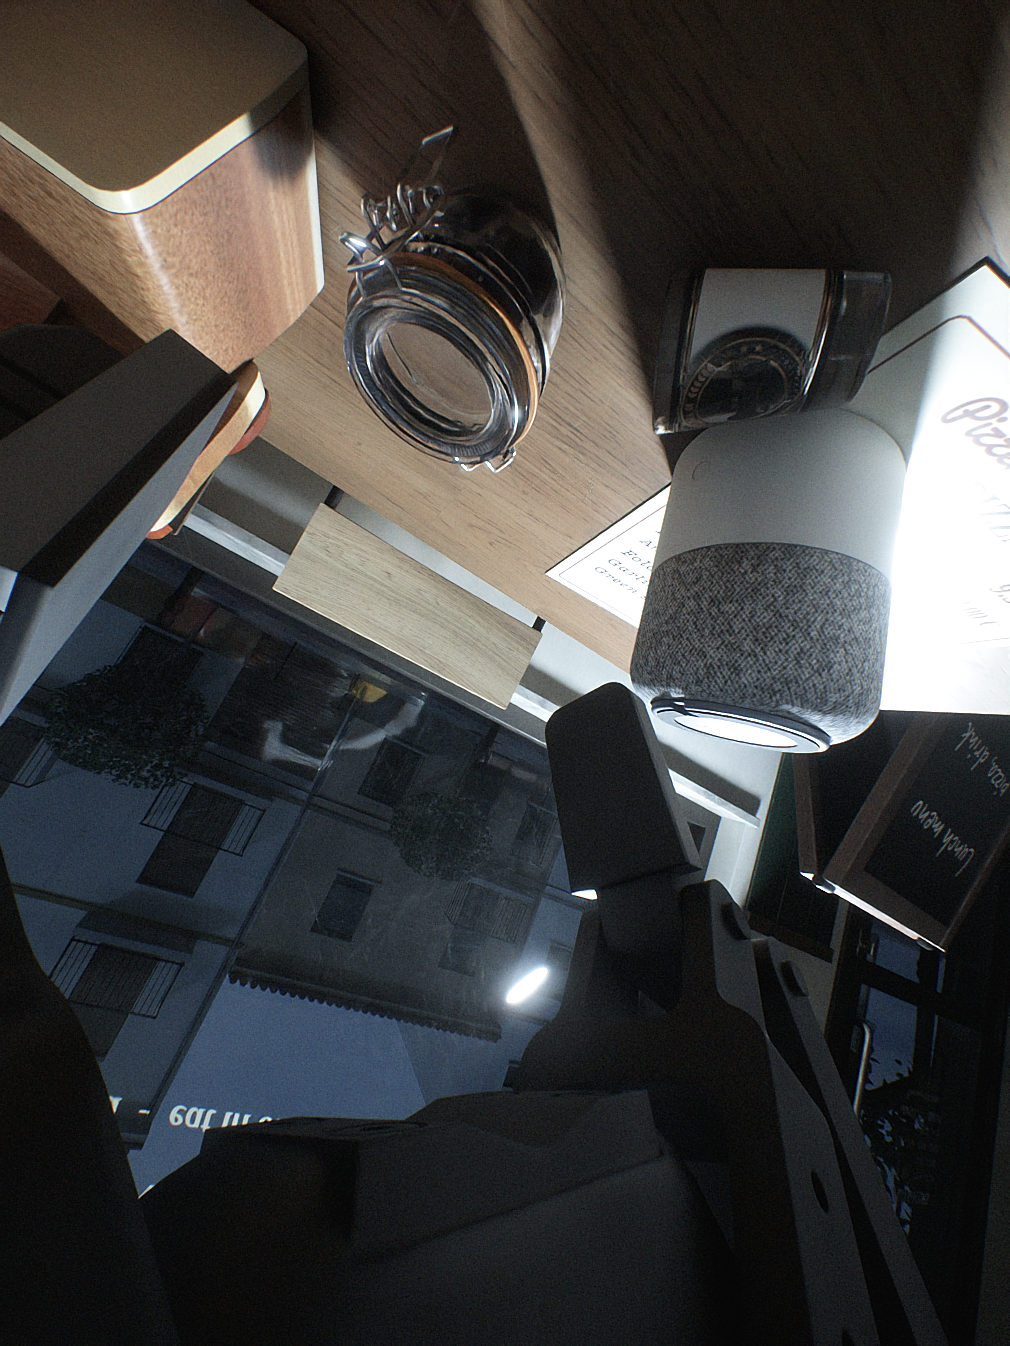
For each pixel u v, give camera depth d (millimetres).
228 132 137
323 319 251
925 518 208
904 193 124
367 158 171
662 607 196
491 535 391
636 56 122
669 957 69
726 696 170
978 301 137
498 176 159
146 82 131
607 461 258
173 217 138
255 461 794
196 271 156
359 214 191
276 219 171
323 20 141
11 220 159
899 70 108
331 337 260
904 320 148
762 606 166
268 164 154
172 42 135
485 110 145
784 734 174
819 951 1291
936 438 176
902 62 107
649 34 118
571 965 73
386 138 163
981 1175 1594
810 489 173
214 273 162
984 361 149
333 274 222
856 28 105
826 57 110
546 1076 59
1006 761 753
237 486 779
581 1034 61
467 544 425
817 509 170
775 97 119
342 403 311
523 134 146
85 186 123
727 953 62
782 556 169
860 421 178
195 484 204
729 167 134
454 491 353
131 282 150
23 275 188
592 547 341
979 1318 1532
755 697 164
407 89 148
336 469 399
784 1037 67
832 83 113
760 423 189
